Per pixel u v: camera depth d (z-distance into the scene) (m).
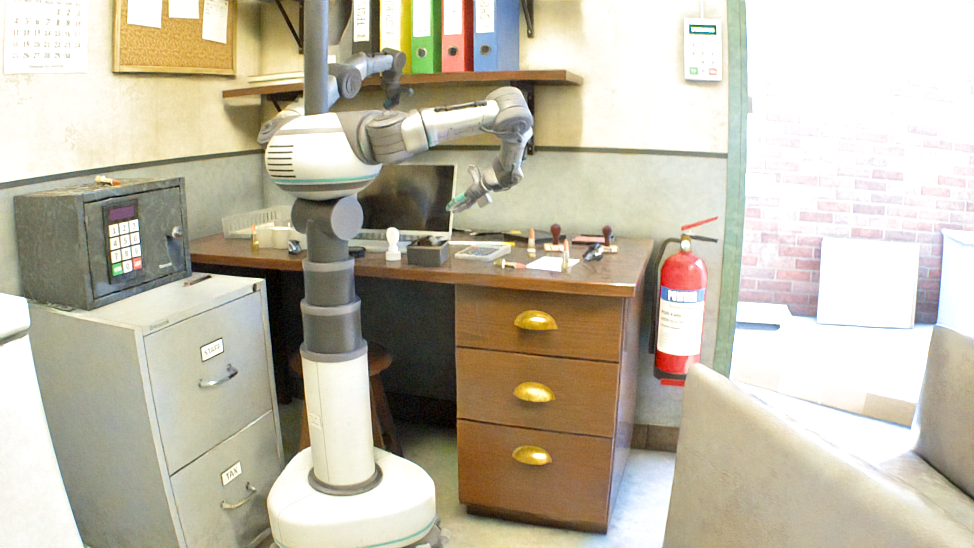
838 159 3.394
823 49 3.288
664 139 1.953
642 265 1.629
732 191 1.911
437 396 2.398
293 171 1.256
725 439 0.871
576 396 1.564
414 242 1.687
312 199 1.341
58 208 1.287
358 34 1.908
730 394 0.875
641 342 2.108
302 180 1.263
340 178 1.275
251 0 2.253
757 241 3.659
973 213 3.136
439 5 1.871
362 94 2.251
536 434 1.620
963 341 1.036
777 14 3.337
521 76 1.780
